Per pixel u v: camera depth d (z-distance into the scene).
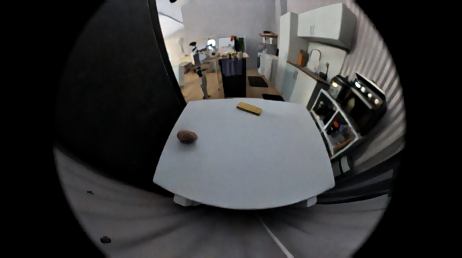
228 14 1.474
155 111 0.350
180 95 0.553
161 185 0.198
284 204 0.146
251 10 1.226
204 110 0.403
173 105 0.493
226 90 1.705
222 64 1.189
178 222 0.140
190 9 1.125
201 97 2.092
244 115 0.359
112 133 0.123
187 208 0.302
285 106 0.380
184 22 1.598
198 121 0.362
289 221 0.157
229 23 1.812
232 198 0.181
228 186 0.203
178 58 4.805
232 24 1.840
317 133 0.261
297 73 1.015
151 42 0.185
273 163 0.228
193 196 0.185
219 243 0.083
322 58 0.598
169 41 3.517
